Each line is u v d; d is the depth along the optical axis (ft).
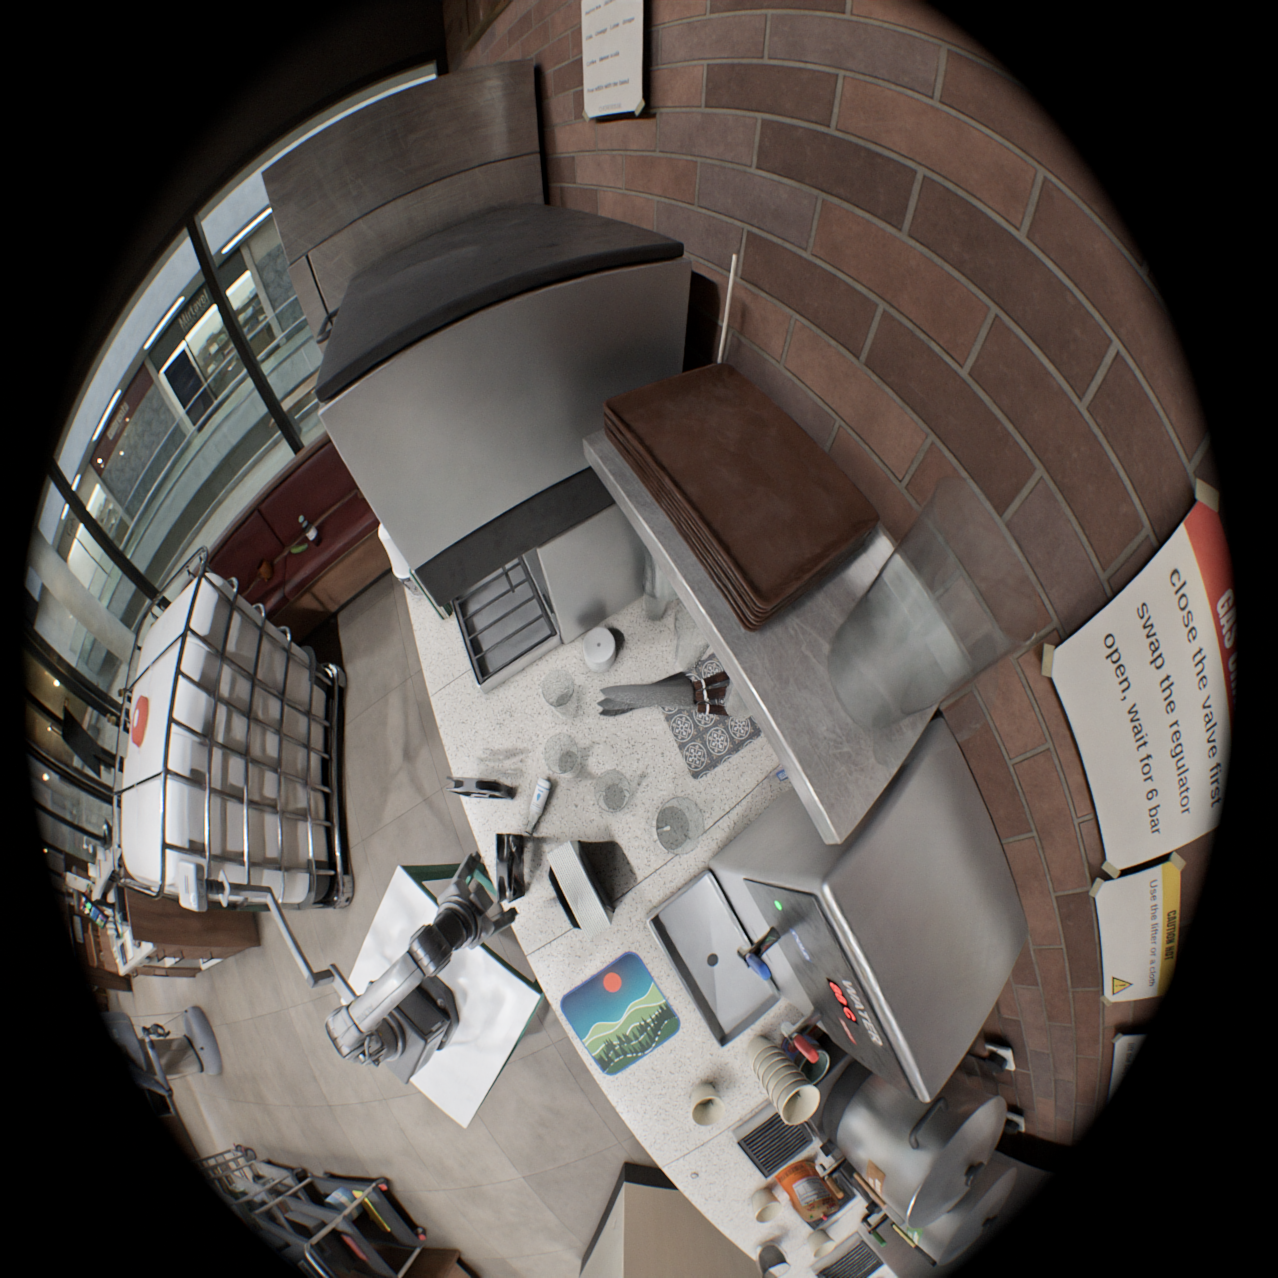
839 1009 0.991
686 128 0.899
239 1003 2.909
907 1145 0.571
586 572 2.483
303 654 4.869
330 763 5.018
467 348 1.037
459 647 3.039
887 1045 0.680
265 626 3.889
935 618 1.082
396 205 1.434
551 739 2.754
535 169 1.788
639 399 1.383
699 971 2.098
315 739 4.759
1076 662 0.532
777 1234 0.909
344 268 1.536
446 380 1.076
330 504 5.784
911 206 0.487
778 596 0.995
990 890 0.775
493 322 1.020
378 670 6.120
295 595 5.328
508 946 4.497
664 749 2.729
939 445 0.884
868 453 1.195
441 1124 3.057
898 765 0.992
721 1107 1.537
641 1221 1.855
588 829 2.510
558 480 1.768
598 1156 3.077
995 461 0.697
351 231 1.352
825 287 0.968
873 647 1.154
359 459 1.051
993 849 0.833
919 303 0.684
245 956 3.486
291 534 5.451
